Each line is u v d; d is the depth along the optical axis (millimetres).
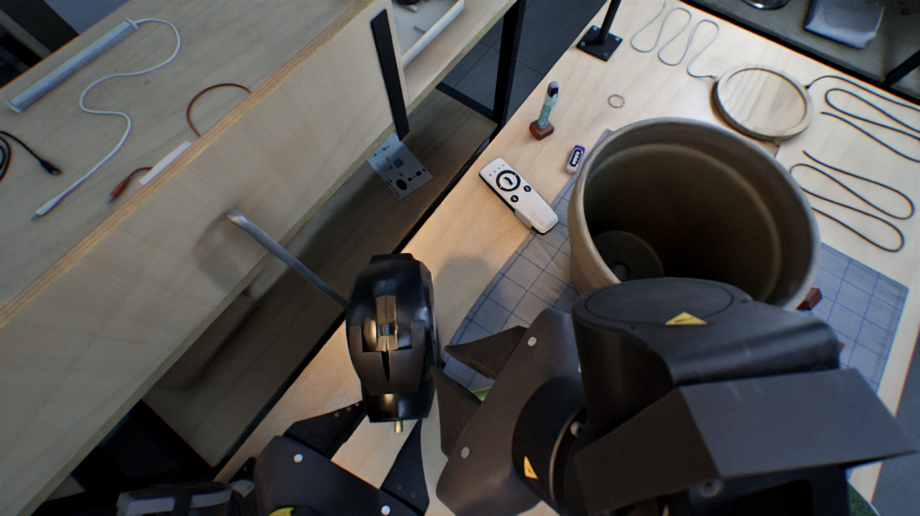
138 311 467
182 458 1018
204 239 490
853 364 552
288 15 803
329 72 510
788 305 367
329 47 487
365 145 674
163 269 463
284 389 1345
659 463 101
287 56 762
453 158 1337
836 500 107
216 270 539
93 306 414
